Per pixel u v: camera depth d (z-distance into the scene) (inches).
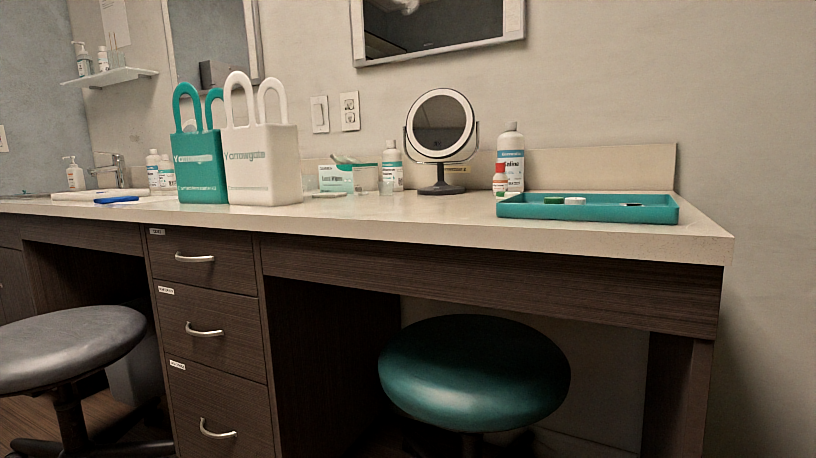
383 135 46.56
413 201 32.55
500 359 29.30
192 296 34.57
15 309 55.27
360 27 44.51
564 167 37.07
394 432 48.92
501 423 25.06
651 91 33.61
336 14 46.71
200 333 33.06
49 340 35.59
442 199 33.26
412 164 44.47
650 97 33.71
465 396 25.66
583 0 34.78
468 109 36.72
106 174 75.38
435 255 22.60
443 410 25.53
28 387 32.33
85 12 70.87
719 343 34.44
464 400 25.52
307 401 35.00
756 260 32.25
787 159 30.30
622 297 18.37
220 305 32.90
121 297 60.66
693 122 32.63
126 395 55.91
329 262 26.45
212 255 32.24
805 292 31.16
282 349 32.00
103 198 42.81
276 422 32.10
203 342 35.00
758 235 31.91
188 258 31.95
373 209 28.28
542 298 20.14
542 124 38.13
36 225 47.19
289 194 33.73
